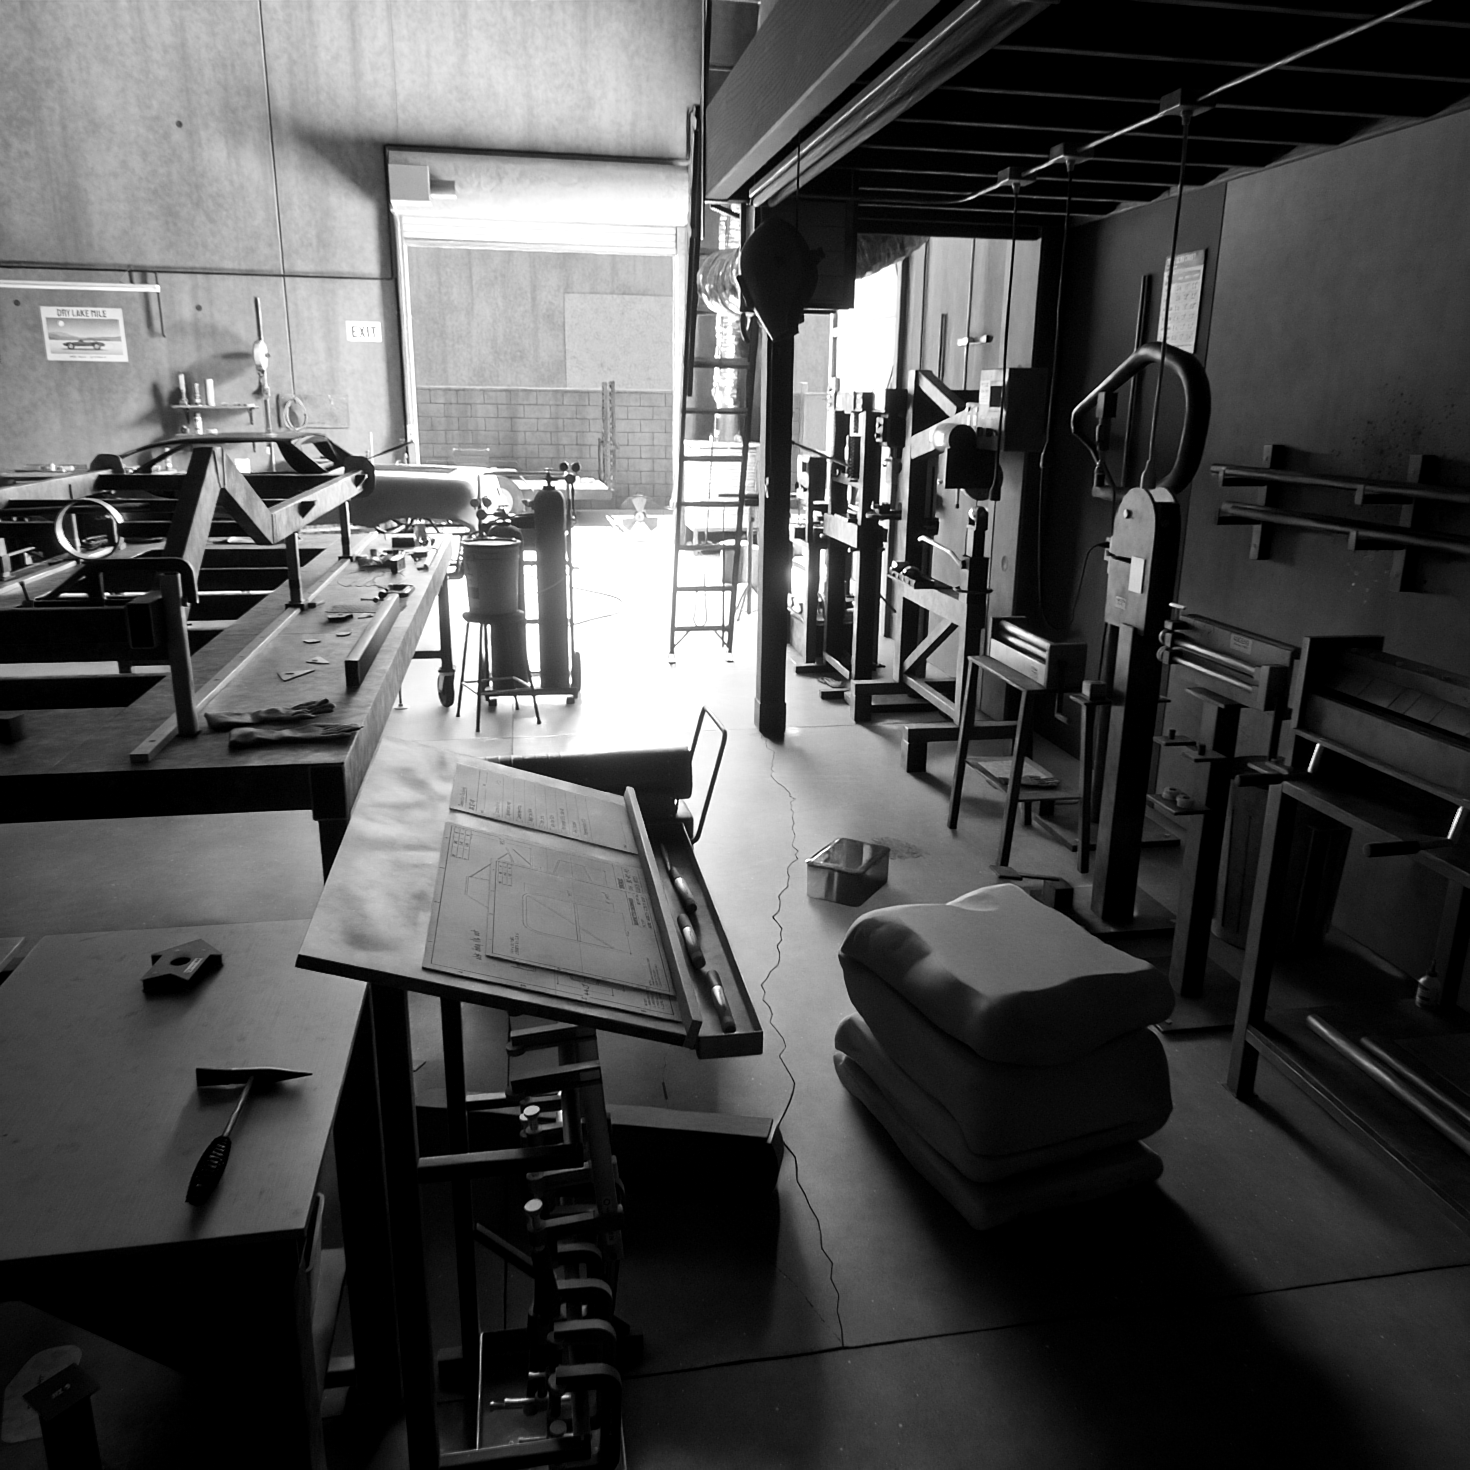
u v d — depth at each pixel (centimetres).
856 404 680.4
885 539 784.9
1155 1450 205.3
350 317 1303.0
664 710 683.8
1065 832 491.2
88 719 286.1
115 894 423.9
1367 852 231.1
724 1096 307.2
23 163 1207.8
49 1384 161.1
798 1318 233.5
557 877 153.5
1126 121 375.1
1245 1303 239.2
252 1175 130.2
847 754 604.6
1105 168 457.6
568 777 425.6
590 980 128.7
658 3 1273.8
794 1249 252.4
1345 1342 229.7
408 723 648.7
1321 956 390.7
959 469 534.5
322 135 1249.9
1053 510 617.8
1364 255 385.7
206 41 1207.8
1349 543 365.0
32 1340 188.0
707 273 560.3
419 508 866.3
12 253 1227.7
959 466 534.1
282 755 260.0
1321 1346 228.6
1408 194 365.9
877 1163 281.2
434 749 188.5
